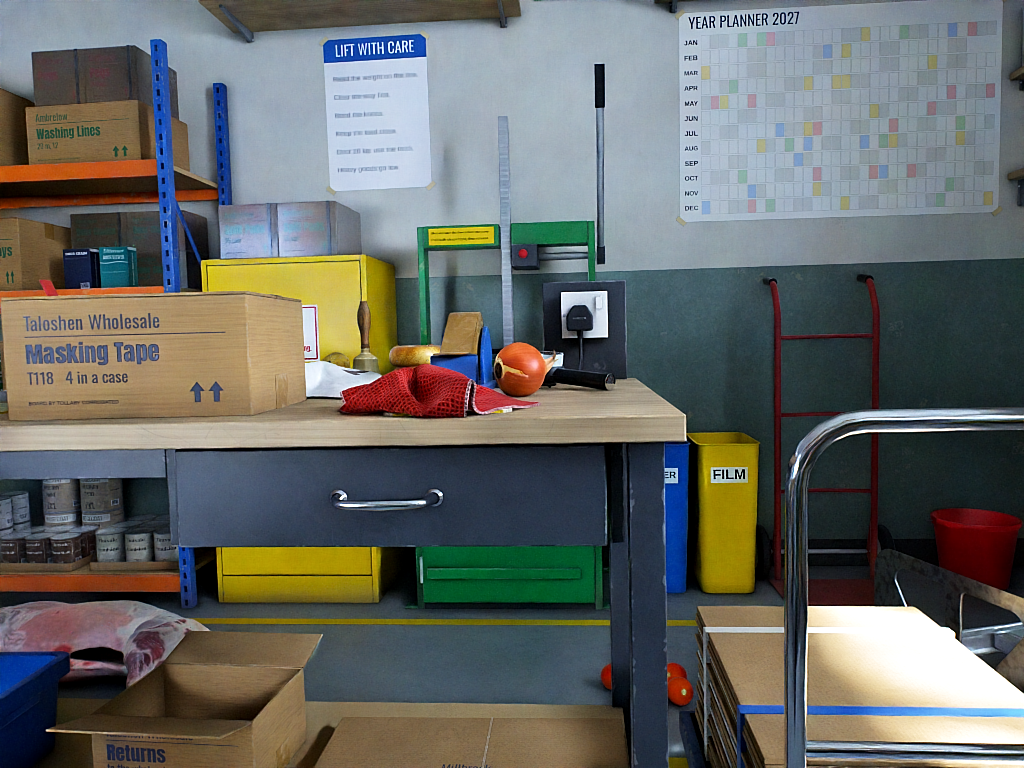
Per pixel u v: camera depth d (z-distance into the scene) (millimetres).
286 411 974
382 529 875
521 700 2017
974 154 2943
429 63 3081
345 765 1281
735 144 3010
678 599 2752
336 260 2718
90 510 3126
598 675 2153
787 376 3056
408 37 3080
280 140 3150
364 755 1310
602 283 1478
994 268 2967
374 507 826
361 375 1276
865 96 2960
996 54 2913
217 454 884
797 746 851
